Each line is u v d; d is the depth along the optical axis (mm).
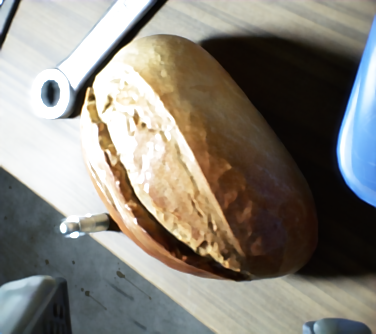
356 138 265
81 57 436
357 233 351
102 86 349
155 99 322
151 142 321
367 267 349
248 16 379
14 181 1773
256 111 331
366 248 349
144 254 426
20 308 125
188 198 317
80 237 1659
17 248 1778
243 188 312
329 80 356
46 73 450
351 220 353
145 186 324
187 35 402
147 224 334
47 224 1716
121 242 435
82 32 445
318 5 357
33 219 1742
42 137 468
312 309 367
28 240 1755
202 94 322
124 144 329
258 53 377
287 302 375
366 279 350
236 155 313
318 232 363
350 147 303
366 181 278
